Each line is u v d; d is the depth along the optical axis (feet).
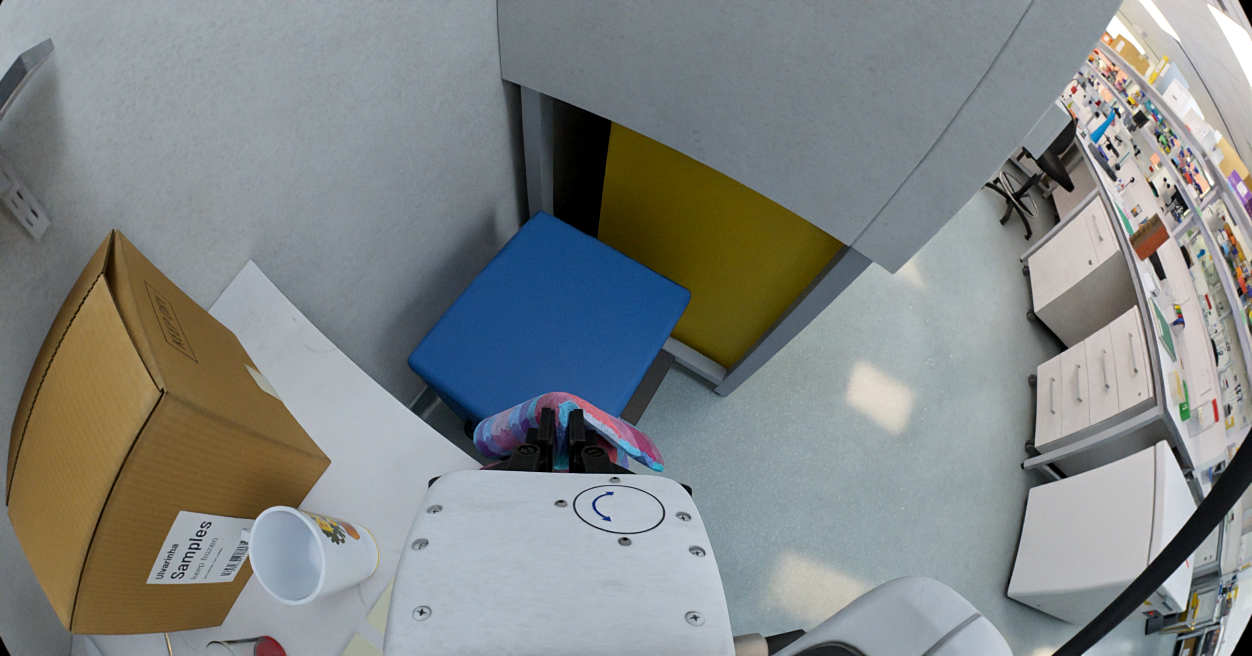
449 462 1.287
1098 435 3.141
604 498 0.454
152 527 0.501
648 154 2.799
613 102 2.284
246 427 0.787
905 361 5.137
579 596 0.298
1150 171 9.892
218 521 0.744
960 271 6.159
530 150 3.034
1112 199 3.901
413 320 3.203
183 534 0.611
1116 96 4.521
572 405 0.758
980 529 4.083
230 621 0.838
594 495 0.459
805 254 2.735
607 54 2.023
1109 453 3.283
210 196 1.158
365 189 2.047
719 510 4.064
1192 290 2.462
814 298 2.687
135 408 0.455
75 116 0.383
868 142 1.655
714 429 4.456
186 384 0.619
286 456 0.969
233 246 1.390
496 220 3.600
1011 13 0.799
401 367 3.363
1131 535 1.854
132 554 0.425
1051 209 8.427
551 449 0.636
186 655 0.670
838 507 4.165
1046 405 4.526
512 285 2.724
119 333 0.468
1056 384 4.459
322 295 2.126
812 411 4.666
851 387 4.863
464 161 2.737
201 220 1.162
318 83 1.383
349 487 1.191
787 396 4.719
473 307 2.622
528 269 2.791
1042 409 4.588
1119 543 1.995
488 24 2.091
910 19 1.106
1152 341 2.518
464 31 1.971
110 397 0.426
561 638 0.253
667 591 0.316
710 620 0.289
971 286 6.044
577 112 3.762
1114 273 3.865
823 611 3.603
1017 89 1.004
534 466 0.562
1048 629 3.194
